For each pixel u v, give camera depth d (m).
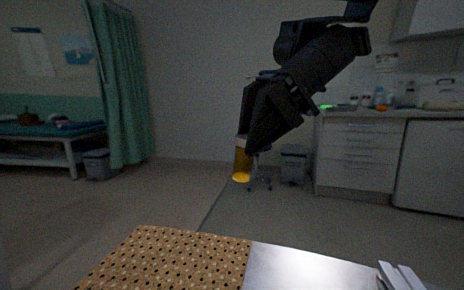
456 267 1.493
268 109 0.284
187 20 2.614
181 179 2.636
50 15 3.038
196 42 2.650
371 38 2.224
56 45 3.135
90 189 2.490
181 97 2.883
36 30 3.137
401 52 2.195
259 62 2.523
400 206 1.996
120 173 2.882
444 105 1.778
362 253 1.533
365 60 2.271
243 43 2.517
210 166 3.020
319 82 0.285
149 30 2.761
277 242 1.599
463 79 2.154
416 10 1.847
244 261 0.391
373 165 1.977
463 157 1.803
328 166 2.073
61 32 3.065
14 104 3.561
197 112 2.881
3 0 3.138
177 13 2.624
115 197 2.288
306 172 2.713
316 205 2.057
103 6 2.327
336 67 0.285
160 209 2.034
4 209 2.222
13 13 3.155
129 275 0.378
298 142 2.644
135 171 2.927
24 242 1.762
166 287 0.353
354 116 1.874
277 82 0.253
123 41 2.524
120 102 2.544
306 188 2.373
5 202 2.345
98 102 3.217
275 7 2.353
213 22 2.544
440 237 1.733
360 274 0.380
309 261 0.399
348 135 1.961
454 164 1.827
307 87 0.280
